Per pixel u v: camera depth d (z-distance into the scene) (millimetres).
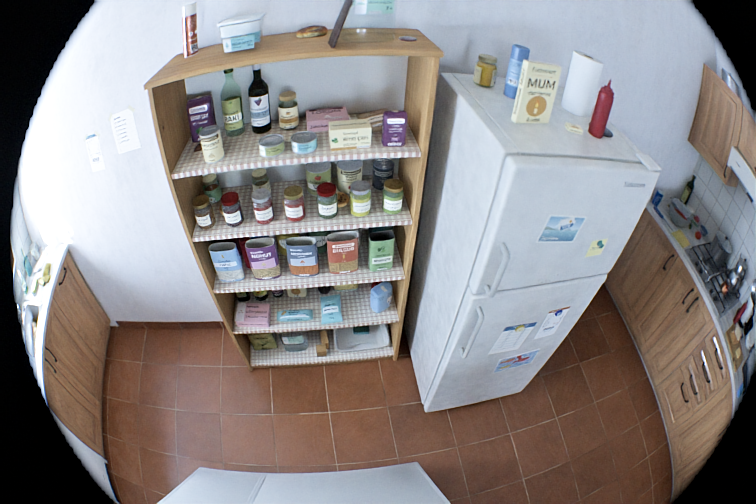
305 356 2100
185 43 939
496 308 1244
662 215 1963
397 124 1181
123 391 1739
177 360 2021
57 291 1297
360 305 1947
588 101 1073
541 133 967
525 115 981
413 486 1275
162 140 991
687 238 1860
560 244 1066
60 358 1158
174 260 1780
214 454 1620
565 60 1362
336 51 922
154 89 868
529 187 881
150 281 1851
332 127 1162
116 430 1496
